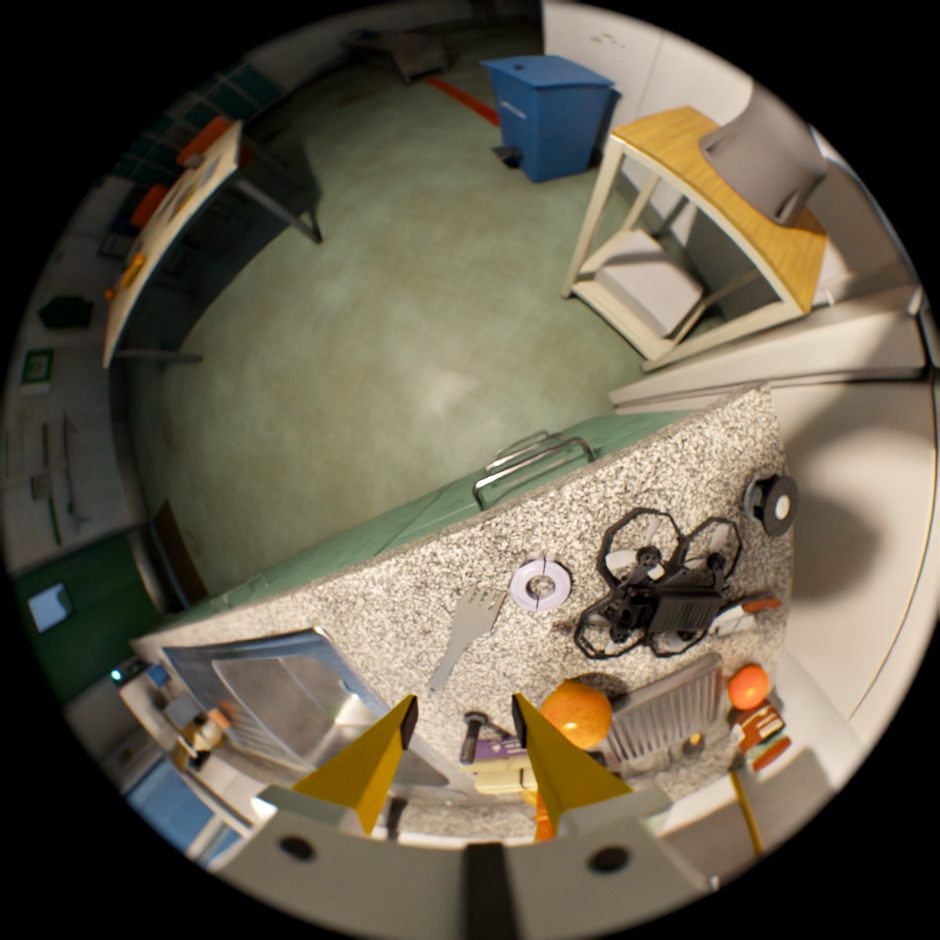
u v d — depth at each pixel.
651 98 0.253
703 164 0.197
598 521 0.230
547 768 0.054
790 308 0.254
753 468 0.203
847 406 0.134
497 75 0.346
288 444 1.248
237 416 1.272
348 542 0.713
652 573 0.219
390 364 1.130
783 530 0.160
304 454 1.243
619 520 0.215
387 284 1.076
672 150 0.203
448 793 0.328
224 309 1.192
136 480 1.542
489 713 0.280
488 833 0.265
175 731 0.458
